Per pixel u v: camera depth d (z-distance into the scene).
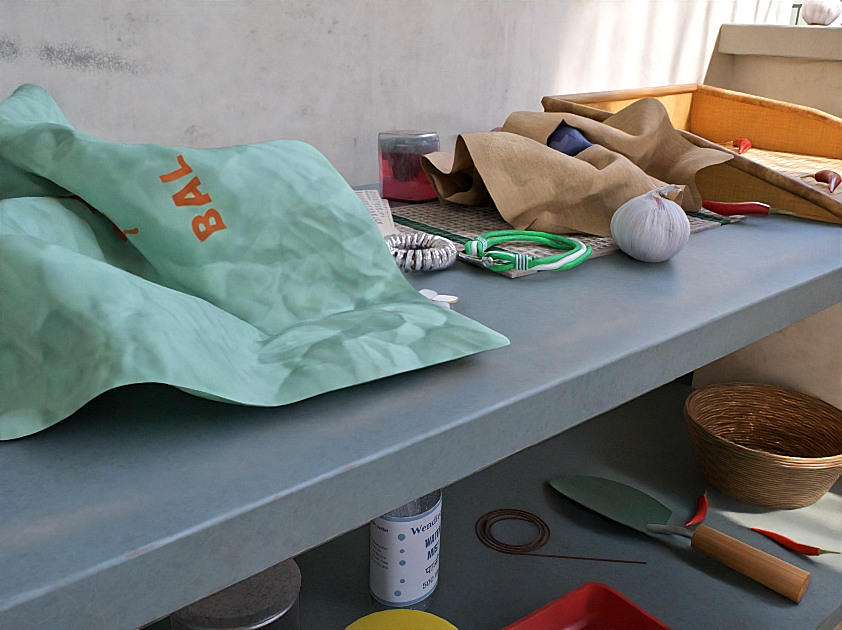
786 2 1.233
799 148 1.001
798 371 1.203
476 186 0.624
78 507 0.264
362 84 0.760
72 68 0.589
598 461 1.036
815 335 1.173
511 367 0.380
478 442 0.340
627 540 0.881
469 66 0.843
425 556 0.740
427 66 0.806
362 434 0.315
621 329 0.430
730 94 1.038
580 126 0.650
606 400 0.398
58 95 0.587
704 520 0.921
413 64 0.794
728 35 1.126
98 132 0.613
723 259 0.563
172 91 0.642
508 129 0.656
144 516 0.261
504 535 0.883
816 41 1.043
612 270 0.530
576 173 0.580
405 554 0.727
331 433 0.315
